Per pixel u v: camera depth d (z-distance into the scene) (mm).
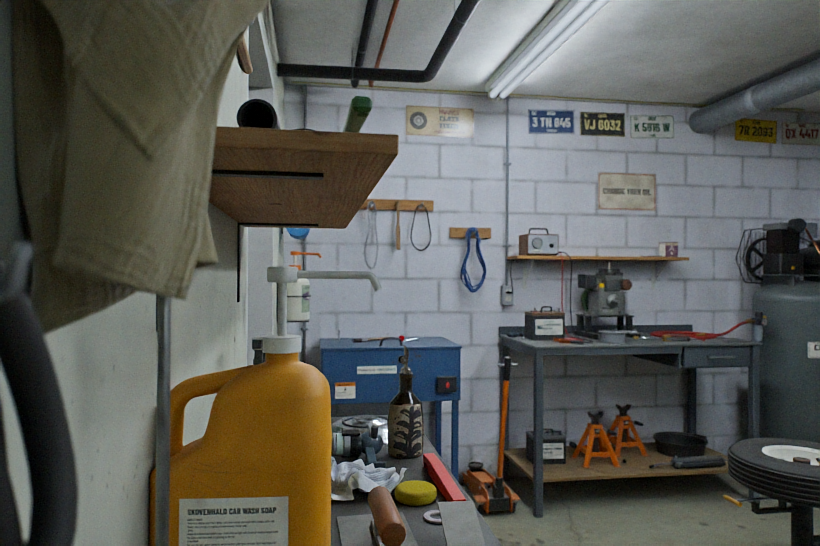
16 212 347
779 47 2872
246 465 615
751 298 3952
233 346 1287
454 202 3617
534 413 3080
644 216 3825
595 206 3769
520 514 3105
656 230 3839
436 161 3598
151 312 634
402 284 3563
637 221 3817
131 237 300
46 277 333
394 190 3555
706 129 3791
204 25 320
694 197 3884
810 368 3432
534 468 3078
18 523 249
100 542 489
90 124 299
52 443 258
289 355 656
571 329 3723
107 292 344
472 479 3335
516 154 3682
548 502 3271
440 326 3602
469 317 3632
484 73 3237
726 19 2559
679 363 3227
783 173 3991
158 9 306
